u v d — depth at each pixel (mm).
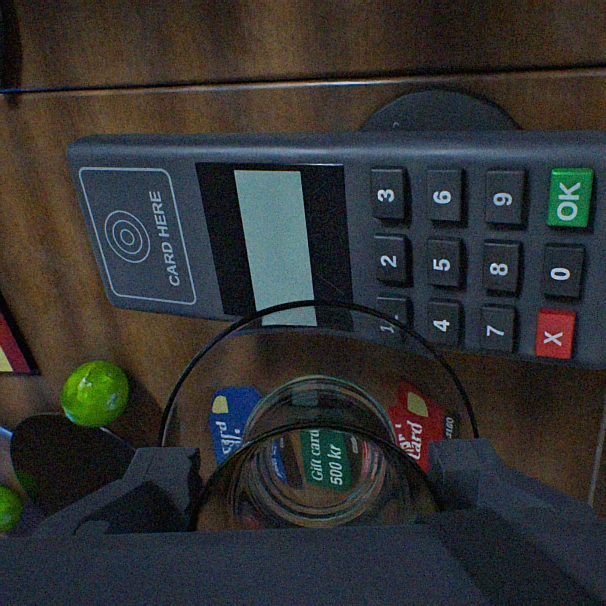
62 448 548
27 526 676
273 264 265
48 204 421
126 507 129
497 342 237
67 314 470
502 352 244
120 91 354
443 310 240
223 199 259
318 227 247
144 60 338
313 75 305
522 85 270
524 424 356
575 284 214
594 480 358
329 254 252
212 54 320
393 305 248
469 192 217
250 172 247
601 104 262
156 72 338
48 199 418
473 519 104
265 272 269
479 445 148
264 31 304
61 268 447
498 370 346
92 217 294
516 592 83
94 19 337
